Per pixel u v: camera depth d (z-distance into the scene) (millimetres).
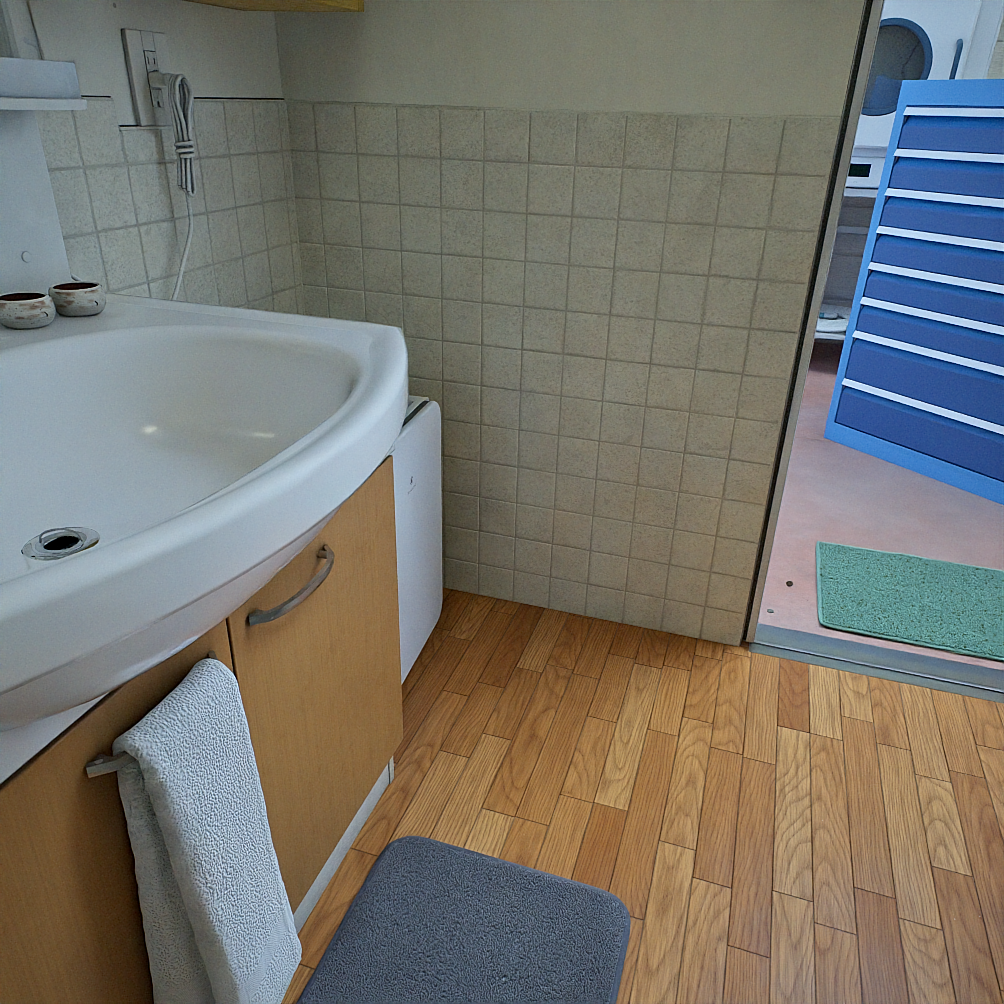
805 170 1303
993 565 2032
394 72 1442
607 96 1353
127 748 640
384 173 1514
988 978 1079
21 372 888
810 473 2506
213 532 546
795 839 1265
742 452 1524
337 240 1598
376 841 1240
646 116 1340
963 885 1202
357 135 1500
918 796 1352
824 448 2689
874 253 2481
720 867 1215
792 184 1316
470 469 1721
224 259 1420
